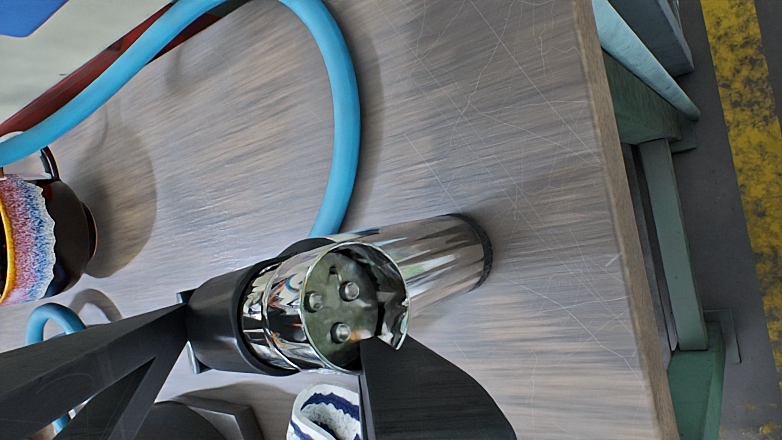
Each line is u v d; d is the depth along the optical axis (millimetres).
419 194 256
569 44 210
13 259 371
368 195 274
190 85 352
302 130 297
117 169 414
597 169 208
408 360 97
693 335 822
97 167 431
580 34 209
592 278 213
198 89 347
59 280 406
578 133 211
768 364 927
